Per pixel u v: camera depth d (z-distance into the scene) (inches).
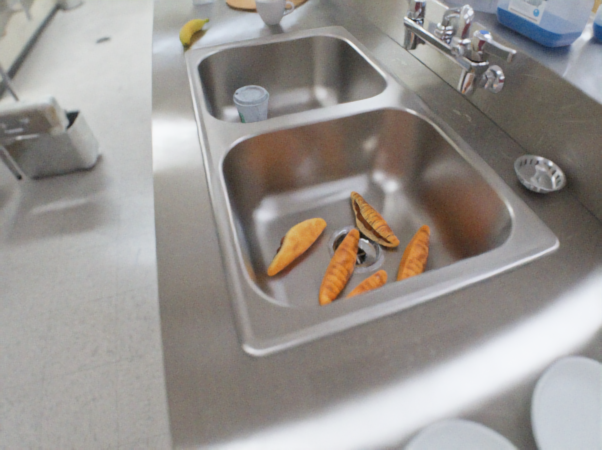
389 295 16.24
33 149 69.95
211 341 15.03
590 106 17.68
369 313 15.60
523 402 12.85
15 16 121.90
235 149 24.52
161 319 15.75
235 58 36.10
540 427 11.66
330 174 30.14
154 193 21.28
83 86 106.53
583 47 22.06
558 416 12.04
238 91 34.39
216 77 36.34
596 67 19.97
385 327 15.28
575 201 19.99
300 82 40.36
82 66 117.17
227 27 39.31
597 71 19.58
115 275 59.08
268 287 24.47
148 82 105.45
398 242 26.53
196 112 26.97
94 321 53.31
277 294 24.44
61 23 154.44
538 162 22.32
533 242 18.00
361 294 16.36
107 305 55.23
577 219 19.04
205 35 37.94
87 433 42.25
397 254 26.73
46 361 48.70
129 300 55.84
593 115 17.65
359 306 15.91
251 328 15.33
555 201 20.03
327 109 26.88
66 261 61.15
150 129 88.10
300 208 29.91
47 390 45.80
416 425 12.59
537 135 21.90
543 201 20.05
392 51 33.84
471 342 14.66
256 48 36.07
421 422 12.65
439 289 16.30
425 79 29.94
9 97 105.93
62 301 55.66
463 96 27.88
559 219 19.08
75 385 46.51
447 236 26.25
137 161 79.61
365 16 40.01
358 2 40.63
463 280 16.58
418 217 28.57
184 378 13.97
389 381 13.74
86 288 57.36
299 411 13.09
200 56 34.04
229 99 38.86
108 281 58.28
